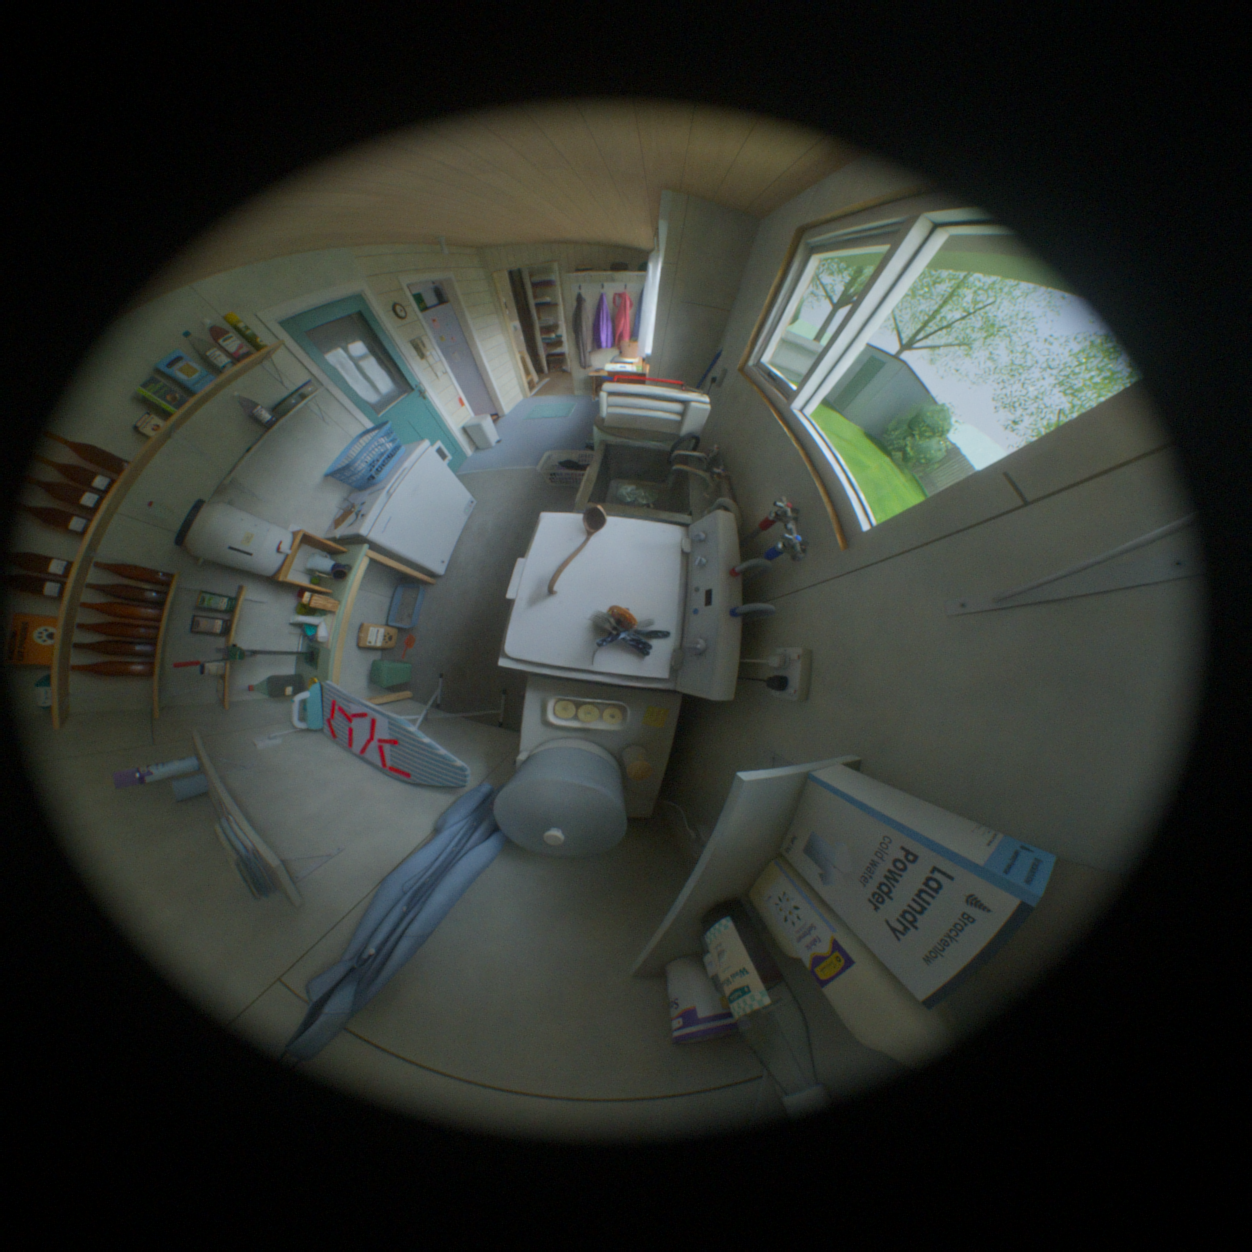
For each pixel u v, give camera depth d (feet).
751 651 1.642
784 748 0.980
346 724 1.779
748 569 1.615
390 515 2.972
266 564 1.320
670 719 2.113
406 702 4.291
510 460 6.075
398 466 2.739
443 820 1.237
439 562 4.837
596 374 5.531
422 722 3.587
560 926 0.553
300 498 1.806
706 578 1.738
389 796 1.399
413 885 0.489
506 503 5.648
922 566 0.392
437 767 1.738
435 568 4.743
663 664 1.788
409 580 5.223
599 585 1.916
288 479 1.425
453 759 1.809
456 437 5.158
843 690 0.725
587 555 1.971
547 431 6.427
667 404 1.794
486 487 5.821
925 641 0.380
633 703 2.150
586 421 6.554
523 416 6.791
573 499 5.627
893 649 0.511
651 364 2.317
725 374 1.720
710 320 1.189
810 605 1.055
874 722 0.514
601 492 2.745
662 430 2.049
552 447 6.174
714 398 2.274
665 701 2.151
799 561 1.162
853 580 0.745
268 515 1.345
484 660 4.802
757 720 1.333
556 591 1.895
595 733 2.091
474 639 4.895
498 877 0.912
